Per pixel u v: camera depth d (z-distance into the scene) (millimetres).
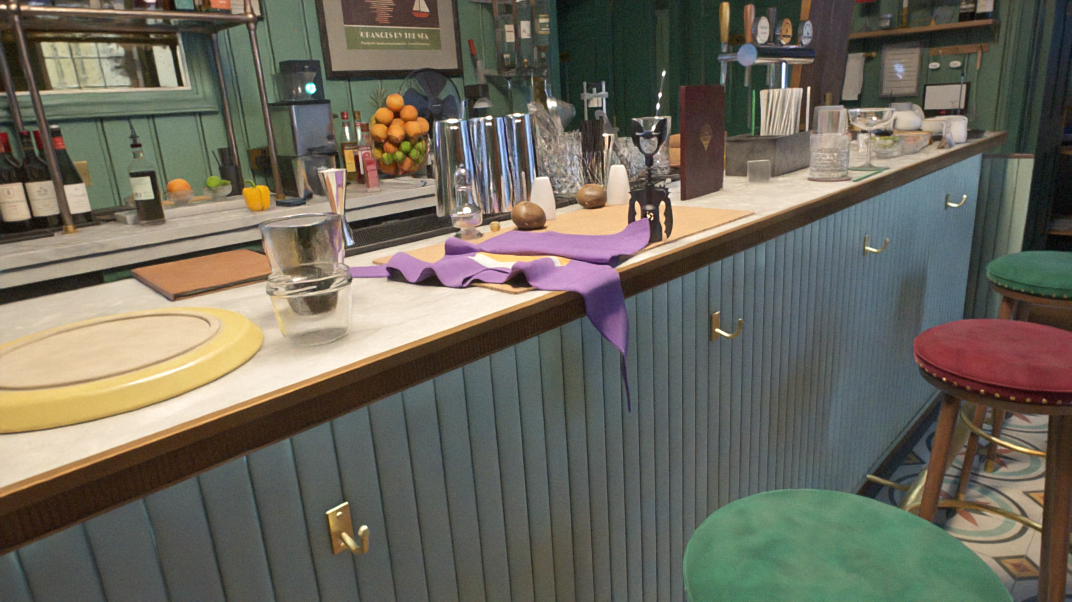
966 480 2005
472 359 693
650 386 1069
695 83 4779
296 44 2941
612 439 1014
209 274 932
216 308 733
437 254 1002
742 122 4607
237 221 2202
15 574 489
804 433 1590
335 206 1056
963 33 3534
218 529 593
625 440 1043
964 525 1958
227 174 2595
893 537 772
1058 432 1229
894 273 1916
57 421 511
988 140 2225
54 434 501
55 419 511
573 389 927
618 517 1059
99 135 2469
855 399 1829
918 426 2509
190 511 572
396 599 758
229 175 2598
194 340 632
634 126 976
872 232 1728
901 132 2210
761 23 1890
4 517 424
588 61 5066
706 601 719
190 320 696
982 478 2178
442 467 778
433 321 708
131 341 641
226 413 517
